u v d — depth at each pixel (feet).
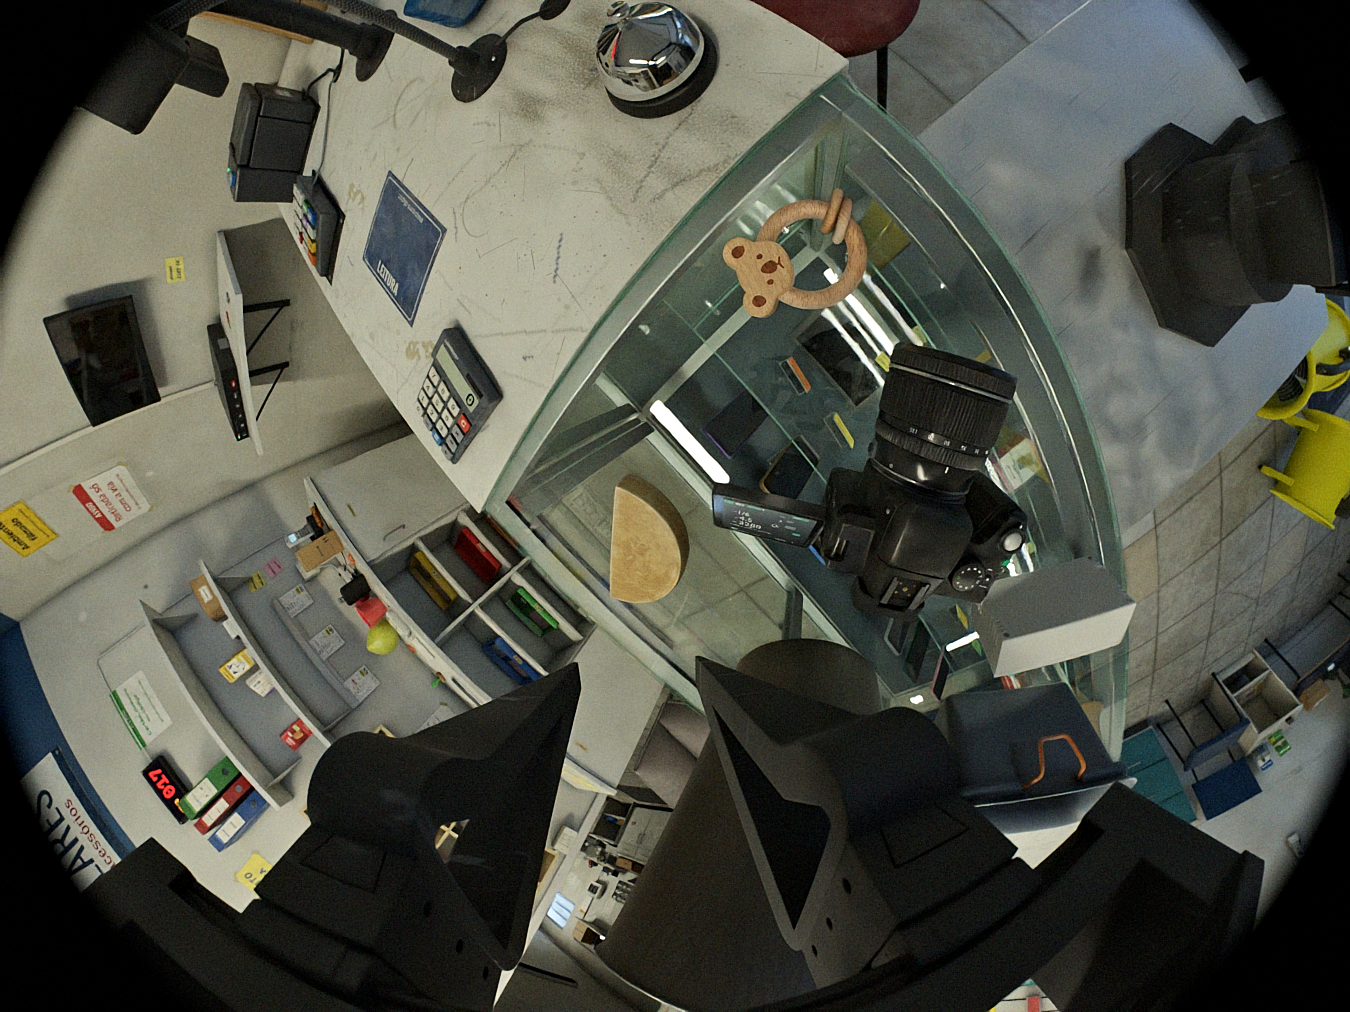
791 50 0.364
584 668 4.553
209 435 1.956
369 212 0.843
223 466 2.345
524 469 1.156
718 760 0.704
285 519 3.232
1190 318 0.319
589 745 3.880
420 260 0.873
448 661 3.312
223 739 1.280
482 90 0.533
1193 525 1.881
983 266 0.479
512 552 5.967
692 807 0.599
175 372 1.236
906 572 0.509
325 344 2.892
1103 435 0.623
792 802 0.188
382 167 0.733
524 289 0.821
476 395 0.964
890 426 0.537
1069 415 0.516
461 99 0.551
